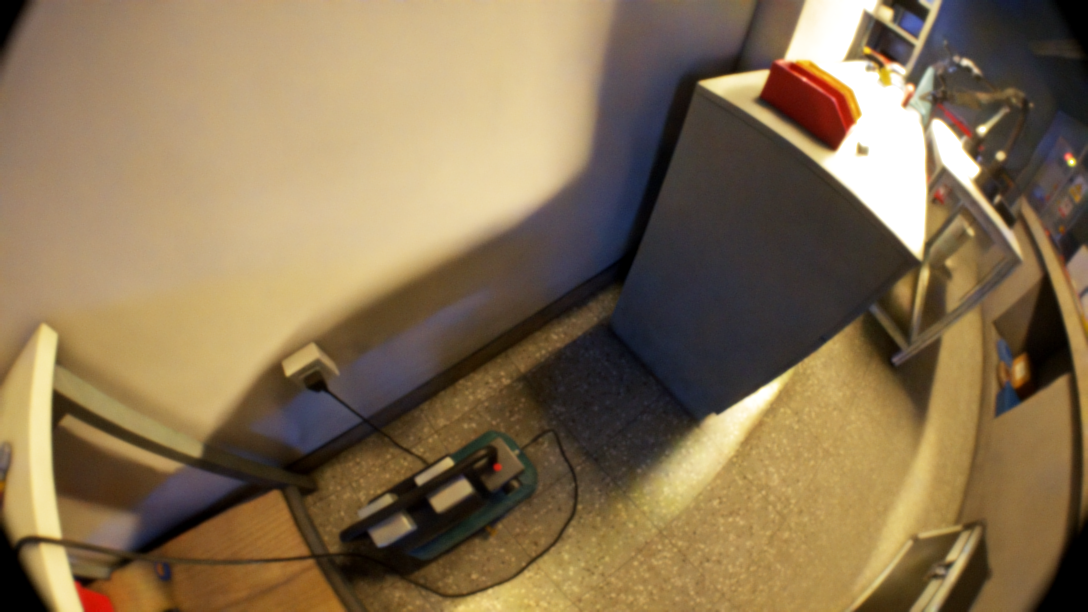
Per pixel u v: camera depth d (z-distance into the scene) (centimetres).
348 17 25.2
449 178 50.3
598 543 77.4
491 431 75.6
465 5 31.8
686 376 92.4
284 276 41.4
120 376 25.8
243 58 20.8
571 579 71.5
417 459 87.6
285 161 31.6
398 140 40.2
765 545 73.9
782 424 96.0
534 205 68.2
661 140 80.3
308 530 60.4
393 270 55.8
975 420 86.1
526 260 80.6
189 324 33.0
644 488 86.2
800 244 48.3
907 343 98.3
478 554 74.3
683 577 70.8
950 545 39.7
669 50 57.5
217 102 21.6
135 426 26.2
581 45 45.9
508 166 56.3
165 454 31.9
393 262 54.6
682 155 59.9
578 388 102.4
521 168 58.5
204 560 22.3
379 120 36.5
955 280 144.1
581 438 94.1
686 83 69.0
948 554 37.1
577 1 39.2
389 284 57.3
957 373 103.2
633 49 52.4
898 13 221.3
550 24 40.2
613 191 83.4
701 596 66.9
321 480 80.2
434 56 34.8
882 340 114.8
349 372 65.8
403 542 47.8
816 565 67.1
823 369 107.1
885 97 84.5
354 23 26.1
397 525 45.3
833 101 38.6
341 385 66.8
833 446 90.2
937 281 140.7
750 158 48.8
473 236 63.2
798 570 67.3
